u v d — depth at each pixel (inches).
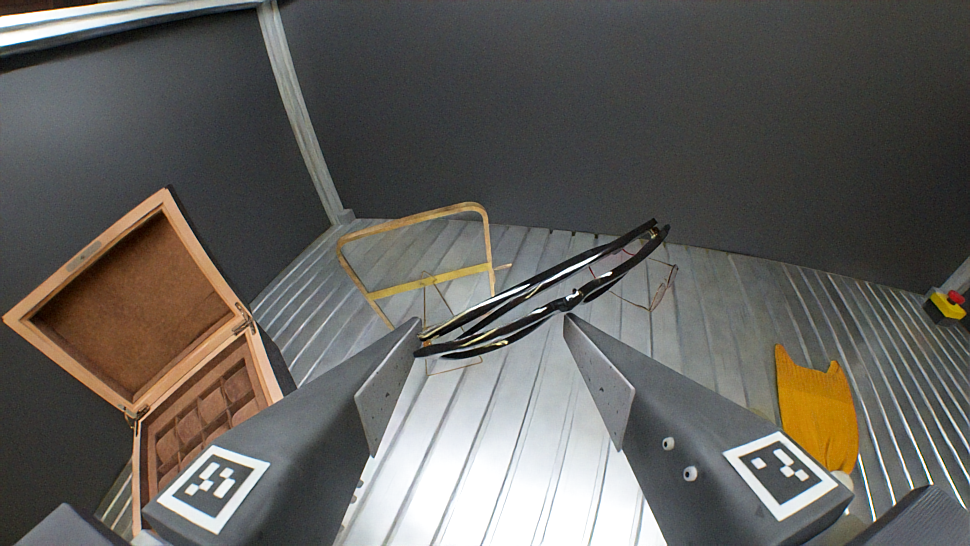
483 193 25.77
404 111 22.34
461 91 19.89
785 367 12.06
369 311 20.96
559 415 13.68
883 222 11.42
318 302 22.53
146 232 10.26
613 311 18.11
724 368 13.60
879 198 10.78
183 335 13.80
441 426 14.45
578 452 12.14
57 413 6.52
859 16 5.39
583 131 19.24
